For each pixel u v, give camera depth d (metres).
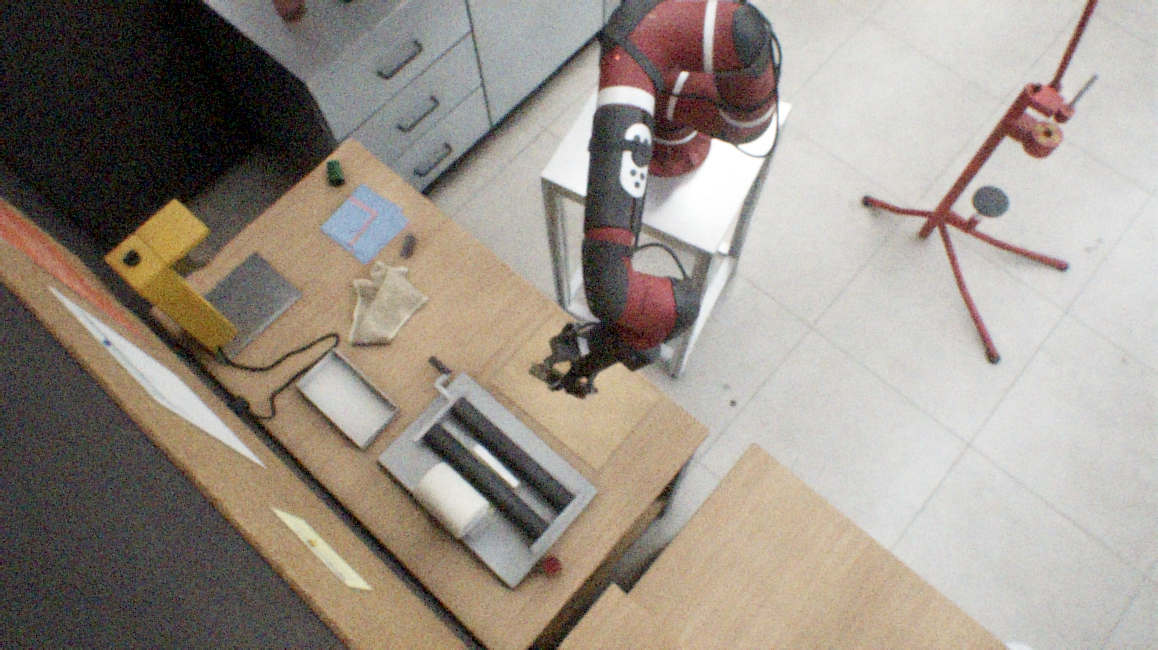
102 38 2.346
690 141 1.912
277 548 0.741
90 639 0.325
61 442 0.517
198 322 1.677
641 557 2.498
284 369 1.786
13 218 1.241
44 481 0.433
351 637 0.676
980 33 3.219
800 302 2.804
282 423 1.741
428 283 1.858
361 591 0.924
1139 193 2.940
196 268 1.586
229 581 0.558
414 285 1.856
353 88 2.246
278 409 1.753
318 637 0.626
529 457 1.642
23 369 0.592
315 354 1.798
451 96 2.628
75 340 0.807
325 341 1.809
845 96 3.118
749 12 1.212
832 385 2.692
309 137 2.475
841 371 2.709
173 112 2.697
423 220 1.919
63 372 0.689
